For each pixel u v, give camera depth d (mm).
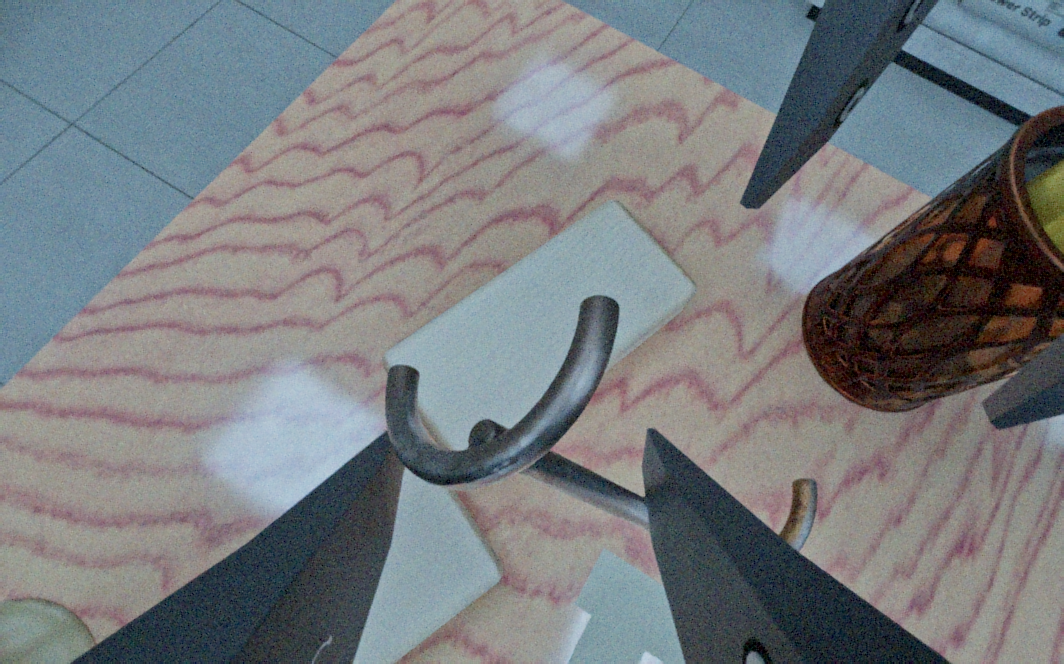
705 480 94
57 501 289
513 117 401
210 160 1176
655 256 328
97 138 1167
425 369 291
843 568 318
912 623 312
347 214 362
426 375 290
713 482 93
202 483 299
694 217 388
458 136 391
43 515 286
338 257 351
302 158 372
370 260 352
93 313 324
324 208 361
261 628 63
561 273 318
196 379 317
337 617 83
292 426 314
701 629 86
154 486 296
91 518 288
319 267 347
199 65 1254
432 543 264
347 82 397
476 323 303
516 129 398
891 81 1458
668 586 98
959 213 249
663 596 303
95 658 58
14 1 1261
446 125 393
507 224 371
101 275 1070
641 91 422
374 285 347
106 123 1180
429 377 290
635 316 314
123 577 281
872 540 325
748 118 423
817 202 403
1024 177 224
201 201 354
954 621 315
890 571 321
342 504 84
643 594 303
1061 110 238
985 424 358
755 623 70
